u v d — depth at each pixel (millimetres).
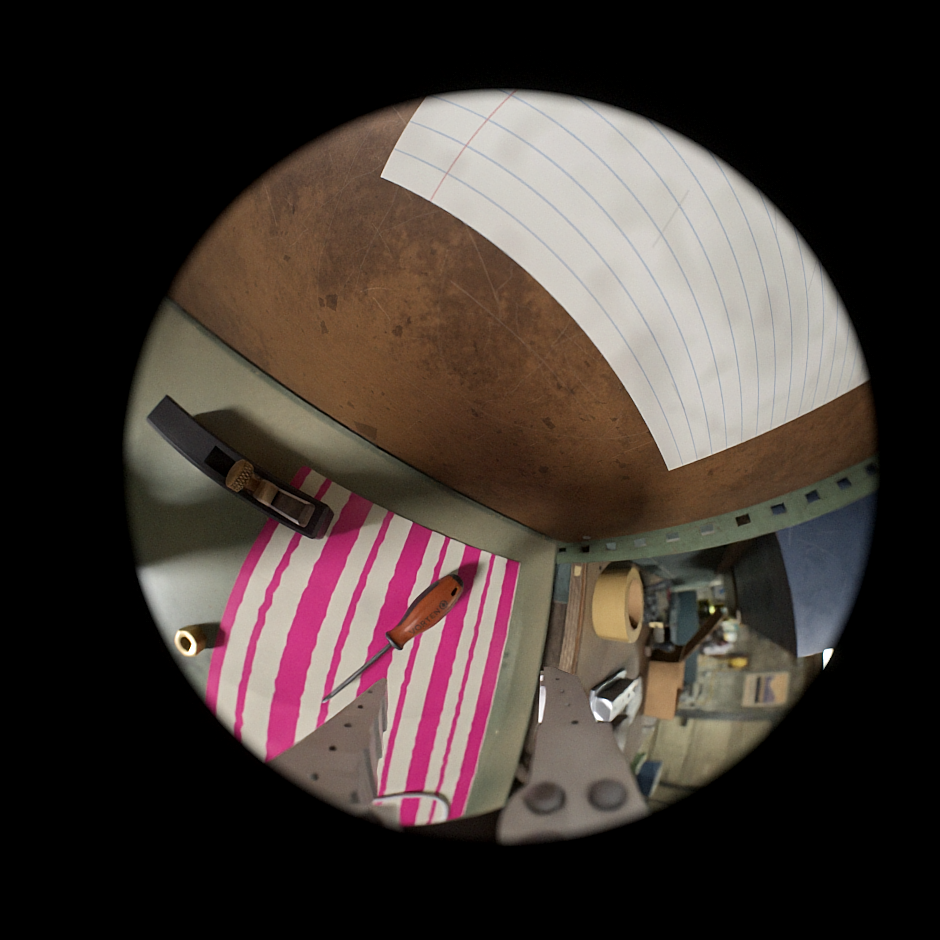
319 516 90
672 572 518
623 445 94
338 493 125
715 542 123
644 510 146
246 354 74
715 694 818
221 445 54
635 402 72
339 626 90
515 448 116
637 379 63
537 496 161
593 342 58
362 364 82
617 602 201
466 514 198
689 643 336
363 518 132
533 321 57
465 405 96
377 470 153
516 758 98
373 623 106
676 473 100
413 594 135
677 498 122
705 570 472
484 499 188
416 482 174
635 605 240
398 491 160
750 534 97
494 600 180
